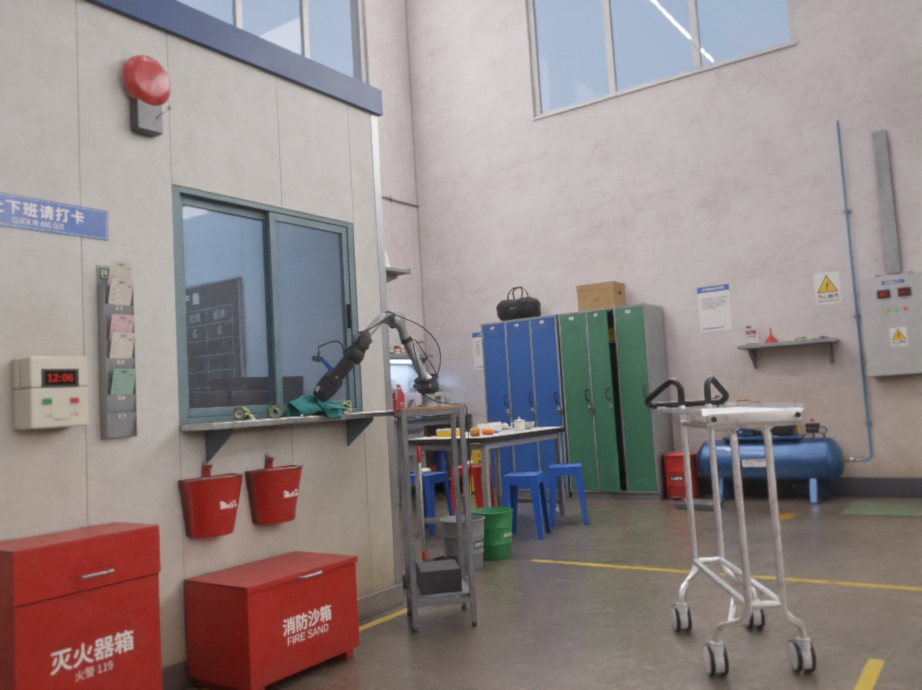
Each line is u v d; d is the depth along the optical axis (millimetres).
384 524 3951
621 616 3533
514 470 8016
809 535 5105
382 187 8936
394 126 9226
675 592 3890
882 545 4671
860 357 6604
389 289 8863
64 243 2737
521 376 8002
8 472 2514
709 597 3760
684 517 6109
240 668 2783
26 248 2628
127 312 2863
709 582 4046
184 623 2977
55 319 2685
